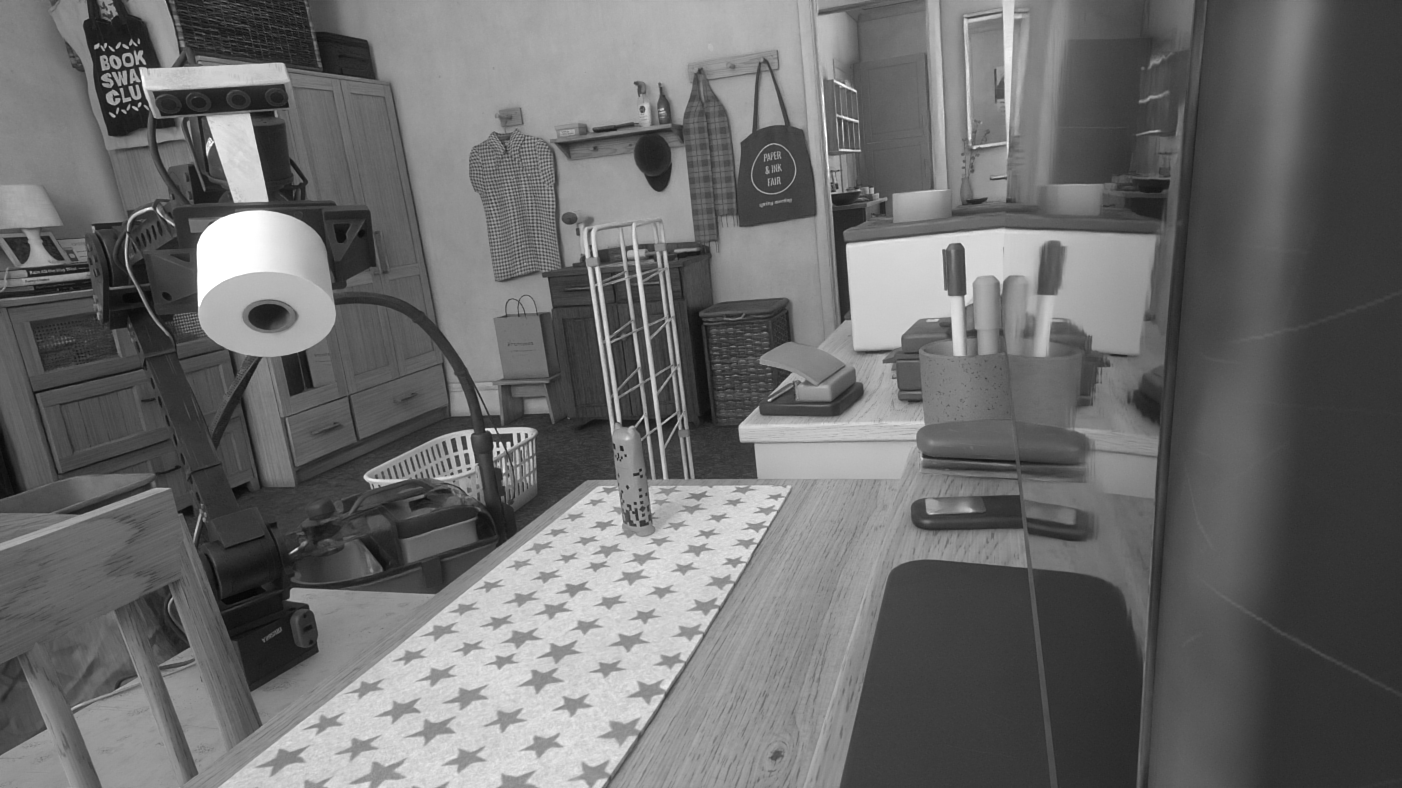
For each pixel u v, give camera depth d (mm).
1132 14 75
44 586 654
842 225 6403
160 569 732
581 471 3655
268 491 3891
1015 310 321
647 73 4216
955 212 1574
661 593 745
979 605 397
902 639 375
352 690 648
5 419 3116
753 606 711
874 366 1282
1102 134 92
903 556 486
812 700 575
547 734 566
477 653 680
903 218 1414
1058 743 124
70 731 659
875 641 377
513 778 527
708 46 4101
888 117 8384
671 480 1051
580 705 594
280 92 652
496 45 4409
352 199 4305
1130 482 69
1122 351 74
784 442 1035
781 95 4054
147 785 897
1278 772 53
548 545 880
